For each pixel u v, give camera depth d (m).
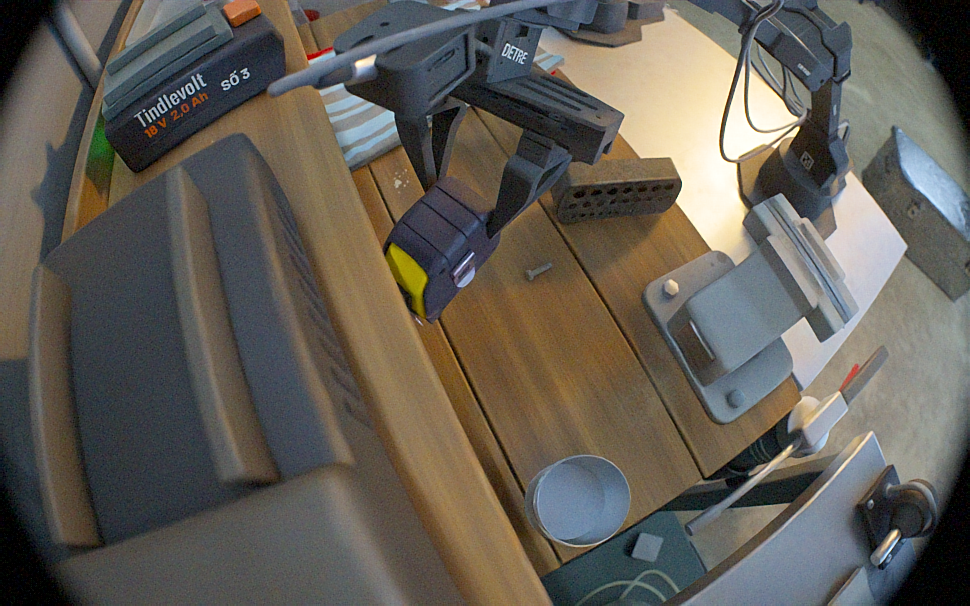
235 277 0.110
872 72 2.095
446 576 0.117
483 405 0.425
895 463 1.034
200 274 0.096
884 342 1.240
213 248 0.113
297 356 0.101
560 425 0.415
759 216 0.366
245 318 0.105
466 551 0.134
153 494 0.084
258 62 0.215
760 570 0.295
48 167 0.186
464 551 0.134
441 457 0.149
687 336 0.400
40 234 0.170
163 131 0.204
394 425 0.154
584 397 0.426
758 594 0.284
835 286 0.333
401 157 0.559
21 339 0.135
